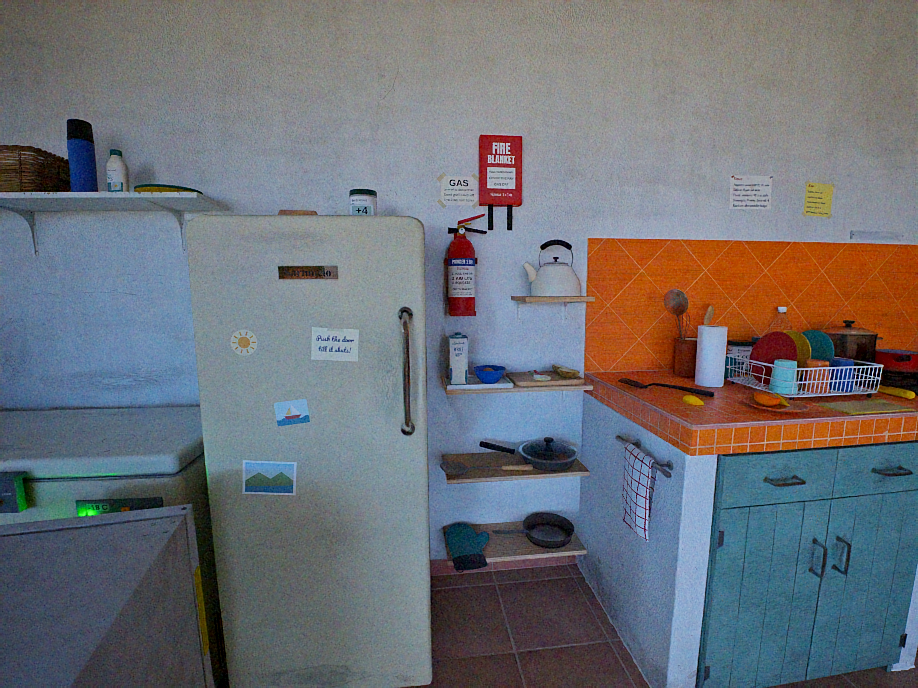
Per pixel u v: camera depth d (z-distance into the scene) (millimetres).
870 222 1941
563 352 1842
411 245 1089
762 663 1255
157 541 739
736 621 1222
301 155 1623
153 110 1542
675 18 1721
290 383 1097
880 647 1308
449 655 1475
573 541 1755
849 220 1926
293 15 1557
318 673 1207
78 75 1497
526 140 1713
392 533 1180
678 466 1193
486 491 1881
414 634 1226
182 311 1642
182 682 761
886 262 1966
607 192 1778
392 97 1635
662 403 1354
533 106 1700
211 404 1080
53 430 1311
